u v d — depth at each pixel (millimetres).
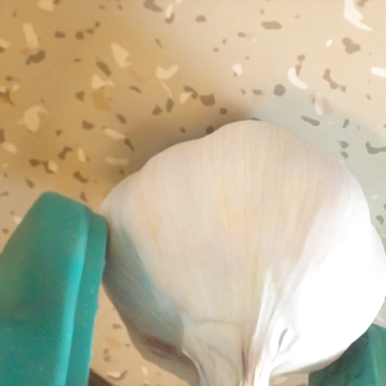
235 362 116
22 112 143
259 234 115
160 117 144
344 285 123
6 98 142
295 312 118
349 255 122
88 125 145
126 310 123
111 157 149
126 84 140
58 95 141
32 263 105
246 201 116
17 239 114
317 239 118
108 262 123
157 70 138
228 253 116
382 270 132
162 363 128
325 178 122
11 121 144
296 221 117
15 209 156
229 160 118
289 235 116
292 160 122
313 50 136
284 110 143
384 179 152
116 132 146
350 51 136
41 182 152
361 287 126
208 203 117
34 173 151
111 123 145
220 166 118
